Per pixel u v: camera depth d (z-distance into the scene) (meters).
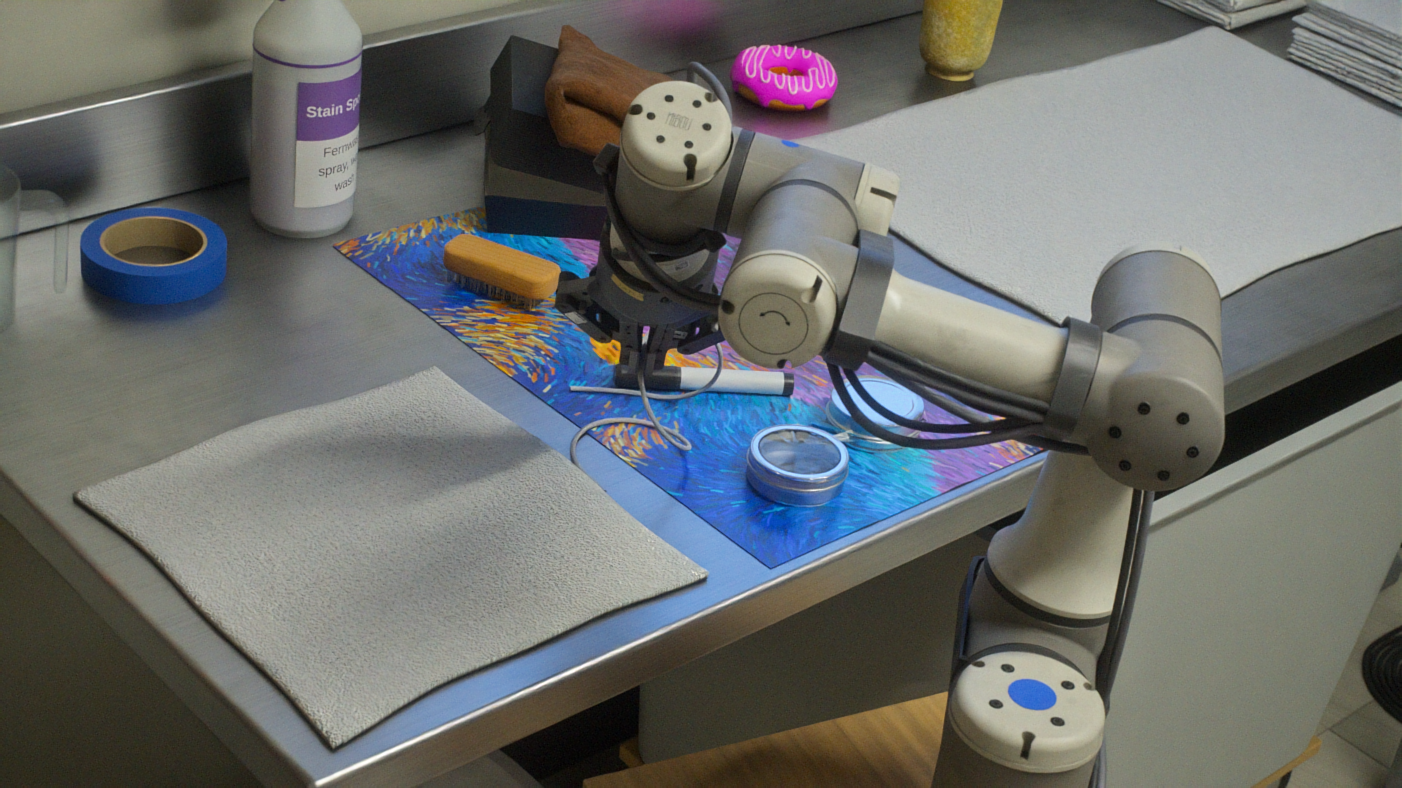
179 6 1.828
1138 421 1.209
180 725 2.226
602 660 1.431
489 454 1.603
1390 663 3.049
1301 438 2.117
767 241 1.226
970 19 2.231
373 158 1.985
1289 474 2.148
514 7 2.053
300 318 1.739
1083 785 1.323
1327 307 1.956
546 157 1.849
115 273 1.720
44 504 1.498
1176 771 2.370
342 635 1.412
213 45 1.869
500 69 1.939
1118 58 2.374
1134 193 2.098
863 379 1.707
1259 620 2.299
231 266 1.795
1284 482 2.150
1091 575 1.381
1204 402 1.204
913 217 1.998
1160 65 2.373
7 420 1.576
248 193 1.903
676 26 2.189
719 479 1.615
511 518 1.540
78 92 1.802
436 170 1.979
